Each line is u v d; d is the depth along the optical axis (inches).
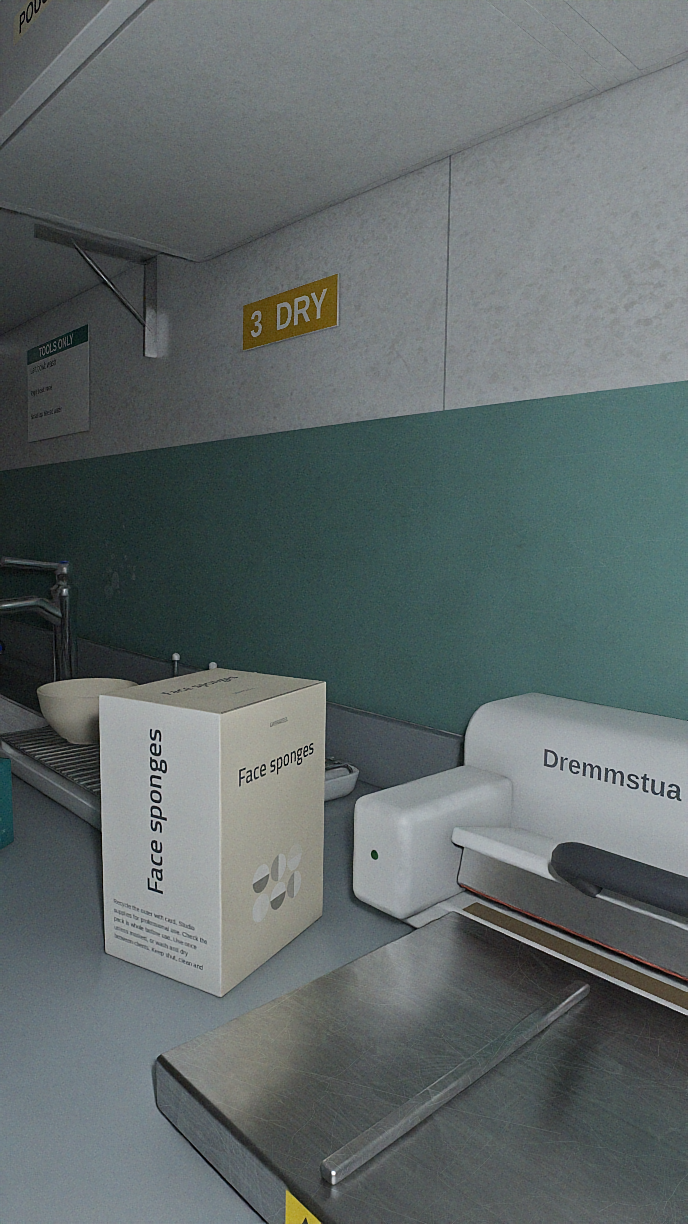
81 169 28.51
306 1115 11.35
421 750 28.98
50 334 52.78
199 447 39.64
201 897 16.49
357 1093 11.85
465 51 21.00
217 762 15.95
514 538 26.04
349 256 31.18
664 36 19.96
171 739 16.52
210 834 16.21
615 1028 13.53
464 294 27.12
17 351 57.30
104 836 17.77
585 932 15.28
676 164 21.41
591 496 23.88
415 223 28.55
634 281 22.57
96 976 17.16
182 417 40.96
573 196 23.81
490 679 27.10
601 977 15.19
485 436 26.66
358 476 31.31
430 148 26.62
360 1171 10.32
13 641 59.16
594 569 23.95
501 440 26.19
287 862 18.45
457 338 27.47
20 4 23.35
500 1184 10.12
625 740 17.93
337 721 32.33
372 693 31.44
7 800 24.09
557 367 24.63
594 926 15.17
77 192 30.52
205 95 23.48
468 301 27.02
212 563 39.36
